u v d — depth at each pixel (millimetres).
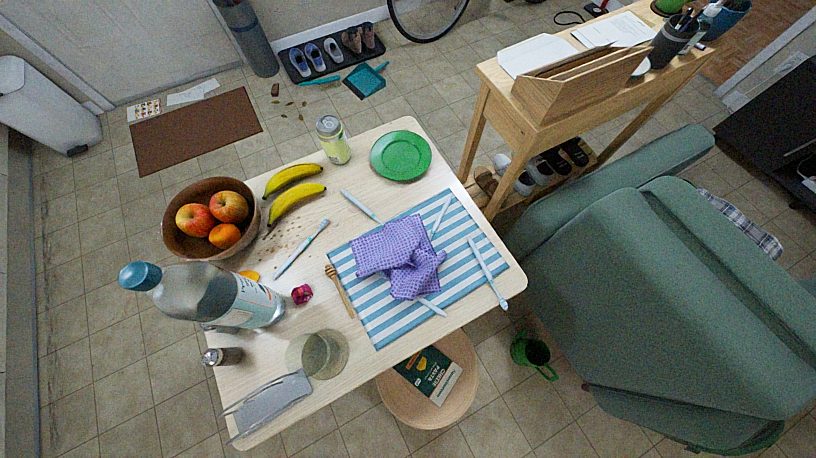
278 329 585
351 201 694
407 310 597
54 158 1659
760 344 535
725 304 563
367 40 1912
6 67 1350
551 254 874
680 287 577
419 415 768
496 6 2204
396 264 590
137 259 1421
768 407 509
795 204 1502
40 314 1319
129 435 1138
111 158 1659
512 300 1339
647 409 791
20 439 1086
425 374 804
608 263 683
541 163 1316
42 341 1274
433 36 2013
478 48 2019
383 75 1917
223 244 610
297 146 1689
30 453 1093
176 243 605
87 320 1309
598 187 877
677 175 1605
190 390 1198
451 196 693
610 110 846
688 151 931
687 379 625
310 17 1912
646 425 829
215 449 1119
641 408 812
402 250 598
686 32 695
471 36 2069
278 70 1924
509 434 1136
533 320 1304
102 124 1757
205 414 1165
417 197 704
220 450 1118
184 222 585
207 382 1210
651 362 701
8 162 1528
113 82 1701
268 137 1716
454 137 1713
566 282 869
